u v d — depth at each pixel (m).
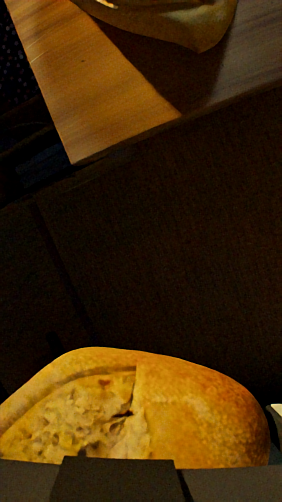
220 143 0.843
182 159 0.874
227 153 0.847
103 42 0.187
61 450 0.078
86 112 0.201
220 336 0.997
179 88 0.187
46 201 0.983
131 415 0.087
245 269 0.924
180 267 0.960
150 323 1.031
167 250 0.953
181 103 0.189
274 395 1.024
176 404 0.085
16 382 1.221
